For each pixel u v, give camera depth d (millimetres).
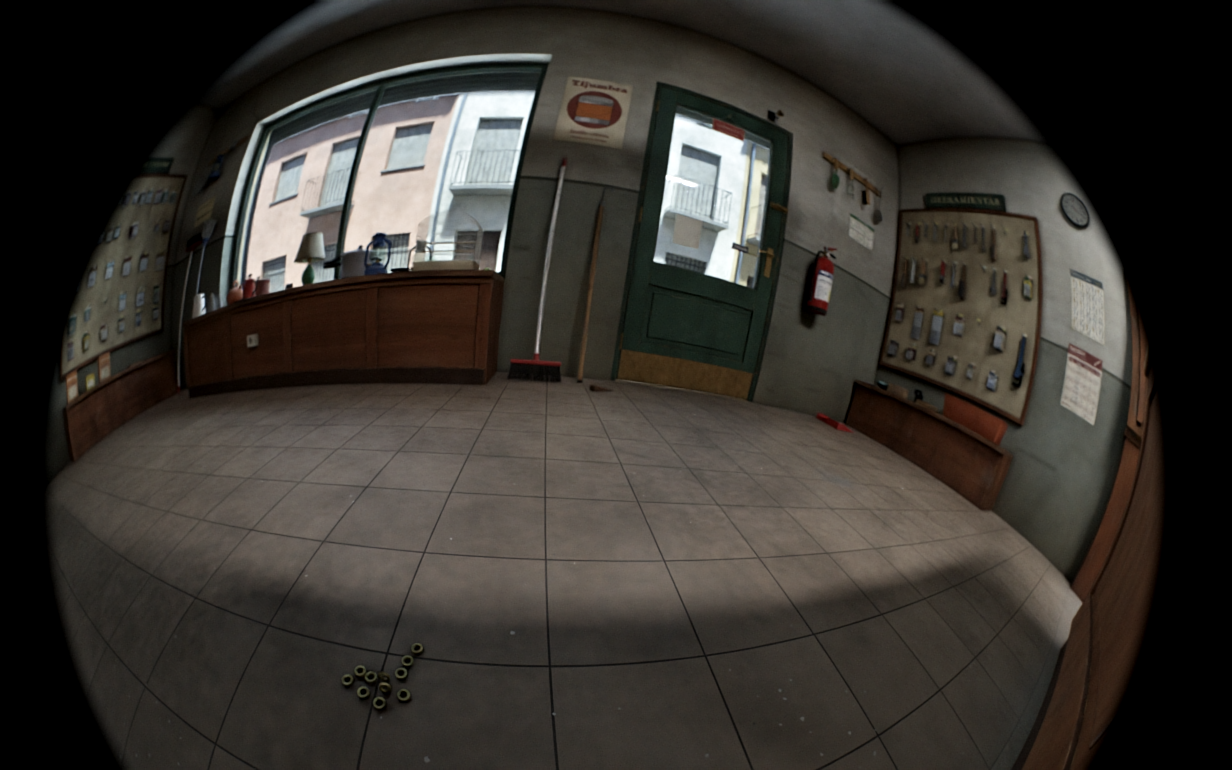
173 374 1118
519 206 1484
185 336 916
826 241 1728
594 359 1982
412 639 360
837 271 1842
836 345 2120
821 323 2028
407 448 838
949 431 1432
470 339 1470
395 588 425
